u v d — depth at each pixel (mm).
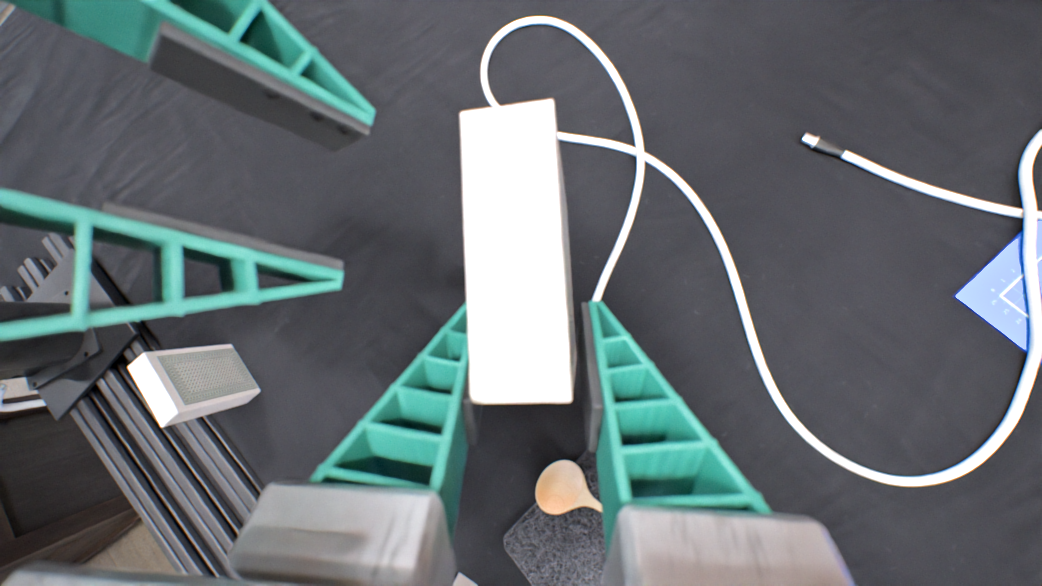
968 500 313
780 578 51
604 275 369
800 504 332
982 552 309
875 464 325
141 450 445
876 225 340
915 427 323
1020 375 314
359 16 444
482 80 406
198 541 418
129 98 489
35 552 800
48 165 503
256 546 56
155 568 1230
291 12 460
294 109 74
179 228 58
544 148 85
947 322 325
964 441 317
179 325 450
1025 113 328
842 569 52
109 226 52
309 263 71
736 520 57
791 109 359
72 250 451
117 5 57
